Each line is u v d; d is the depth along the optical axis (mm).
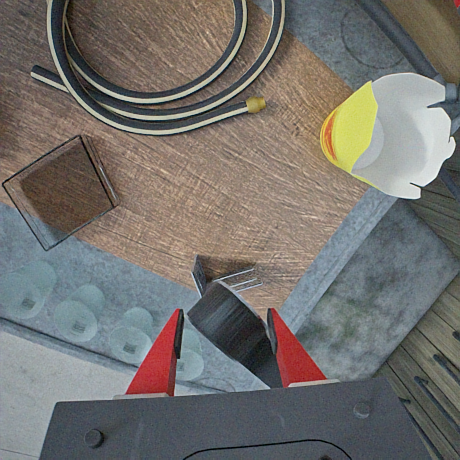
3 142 115
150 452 62
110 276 261
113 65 141
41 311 221
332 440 89
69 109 140
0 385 657
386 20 202
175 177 246
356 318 1548
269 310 167
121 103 163
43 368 772
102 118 156
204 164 256
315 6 194
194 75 191
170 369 109
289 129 278
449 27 210
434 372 1595
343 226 390
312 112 277
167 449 65
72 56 110
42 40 92
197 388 407
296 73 239
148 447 63
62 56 101
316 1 190
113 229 236
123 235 247
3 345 616
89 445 53
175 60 171
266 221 333
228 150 260
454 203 846
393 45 258
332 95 273
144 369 102
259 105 234
